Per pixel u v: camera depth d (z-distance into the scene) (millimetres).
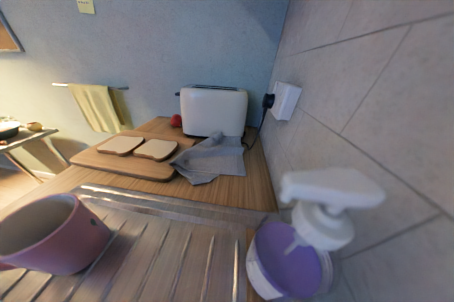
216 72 540
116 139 412
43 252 123
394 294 76
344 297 107
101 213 241
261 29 438
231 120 454
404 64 87
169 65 546
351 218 114
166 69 557
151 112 696
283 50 386
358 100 123
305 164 200
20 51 562
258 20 425
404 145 83
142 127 565
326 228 76
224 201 282
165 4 429
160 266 184
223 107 427
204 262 193
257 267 127
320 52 195
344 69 144
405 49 87
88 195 264
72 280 162
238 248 210
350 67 136
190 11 433
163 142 417
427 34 75
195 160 384
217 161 389
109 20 473
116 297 154
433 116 71
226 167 369
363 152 112
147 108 684
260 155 445
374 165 101
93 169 331
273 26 429
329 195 58
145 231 222
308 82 221
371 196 55
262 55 483
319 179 63
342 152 135
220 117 448
